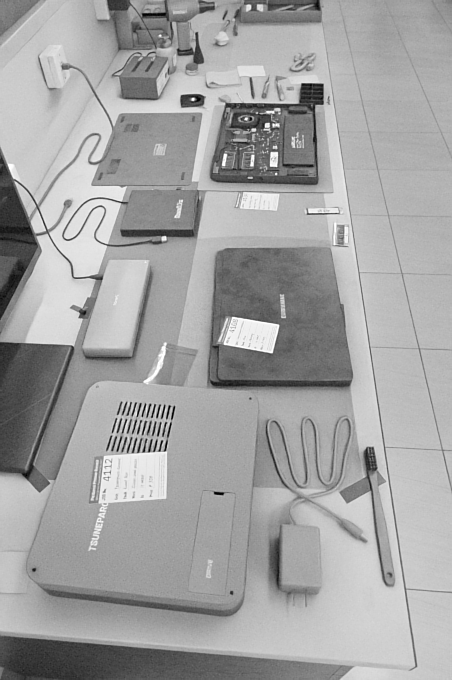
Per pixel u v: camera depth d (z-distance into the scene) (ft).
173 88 4.754
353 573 1.859
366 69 11.165
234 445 2.015
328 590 1.824
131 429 2.079
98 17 4.772
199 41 5.556
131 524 1.816
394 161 8.561
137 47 5.466
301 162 3.694
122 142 4.078
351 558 1.895
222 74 4.880
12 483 2.139
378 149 8.841
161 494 1.887
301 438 2.239
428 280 6.577
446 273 6.657
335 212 3.348
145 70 4.555
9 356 2.558
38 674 3.466
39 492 2.107
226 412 2.120
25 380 2.453
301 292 2.777
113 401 2.175
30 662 2.966
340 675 2.434
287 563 1.785
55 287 2.951
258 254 3.004
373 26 12.965
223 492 1.893
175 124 4.258
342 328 2.591
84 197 3.572
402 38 12.340
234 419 2.096
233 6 6.338
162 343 2.636
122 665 2.739
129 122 4.308
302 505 2.036
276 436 2.249
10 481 2.145
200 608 1.708
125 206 3.481
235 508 1.844
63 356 2.547
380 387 5.477
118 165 3.841
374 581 1.839
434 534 4.420
